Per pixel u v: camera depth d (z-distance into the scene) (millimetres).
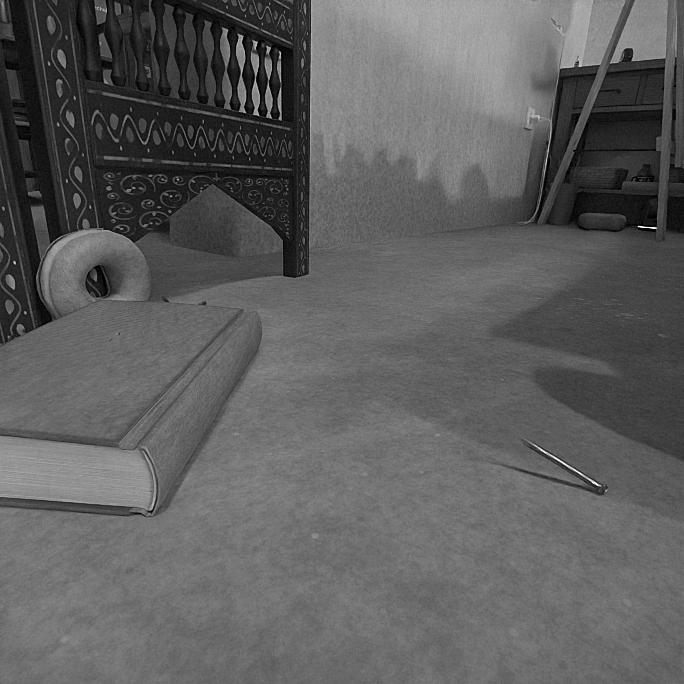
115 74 421
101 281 442
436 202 1498
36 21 348
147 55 4081
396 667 146
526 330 505
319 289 662
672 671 147
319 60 954
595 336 493
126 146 438
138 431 208
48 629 154
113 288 436
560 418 312
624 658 151
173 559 185
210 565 183
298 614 164
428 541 200
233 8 516
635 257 1126
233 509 215
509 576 183
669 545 201
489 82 1587
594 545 200
